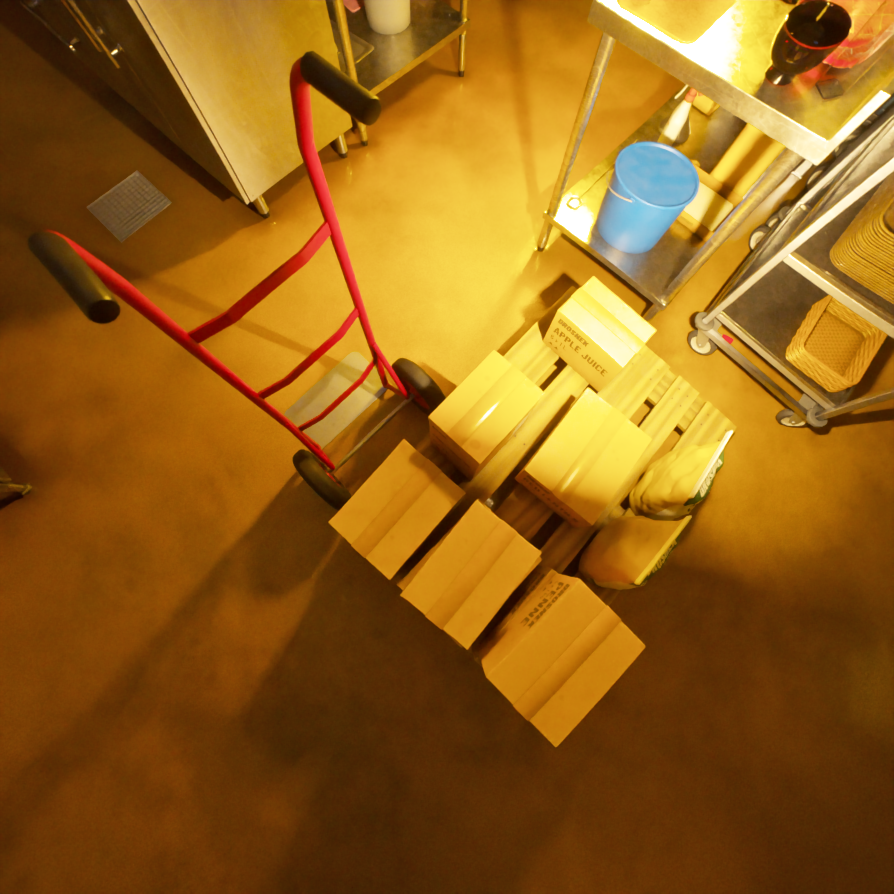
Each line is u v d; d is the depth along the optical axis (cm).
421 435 152.3
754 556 142.1
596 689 84.1
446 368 158.4
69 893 117.7
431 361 159.1
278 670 132.8
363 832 121.1
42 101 192.0
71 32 155.0
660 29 83.8
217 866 118.7
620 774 125.3
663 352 161.0
